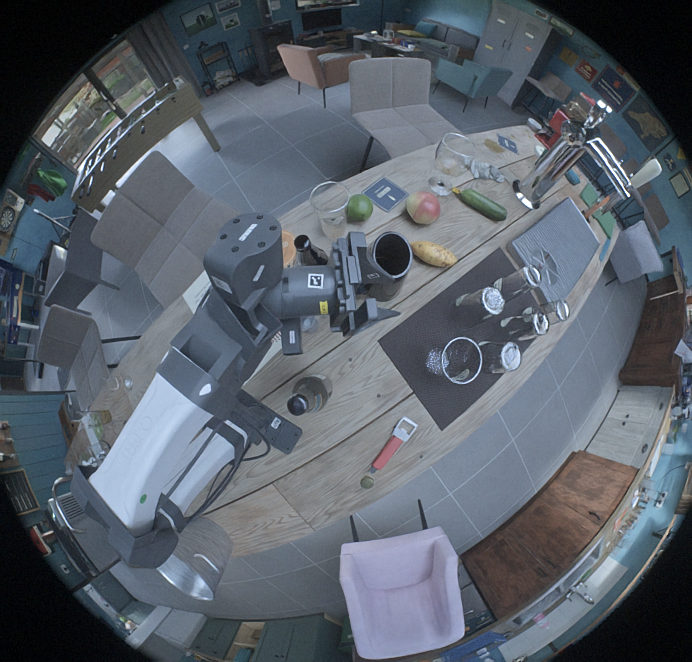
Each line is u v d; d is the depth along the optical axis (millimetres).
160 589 1082
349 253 253
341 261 234
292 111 1717
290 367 503
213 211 786
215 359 191
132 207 603
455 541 1285
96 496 77
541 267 509
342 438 485
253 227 177
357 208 484
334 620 1127
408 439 484
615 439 1004
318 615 1136
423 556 859
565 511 872
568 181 575
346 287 226
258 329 219
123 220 595
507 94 1651
